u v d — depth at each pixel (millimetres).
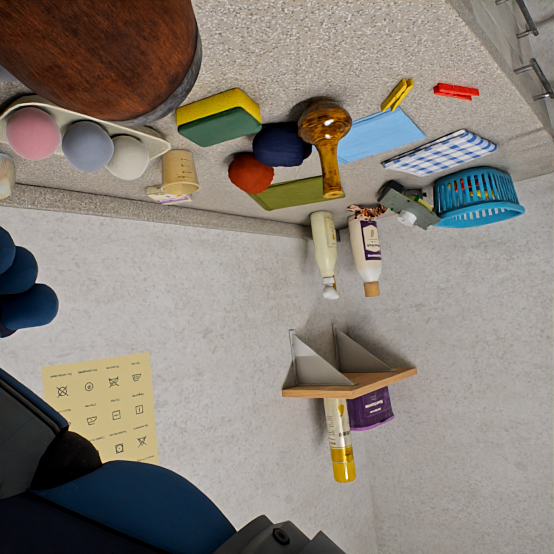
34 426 86
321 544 88
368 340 1437
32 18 219
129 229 927
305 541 92
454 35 483
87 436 794
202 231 1074
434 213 989
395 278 1378
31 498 80
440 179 1032
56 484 84
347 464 1119
